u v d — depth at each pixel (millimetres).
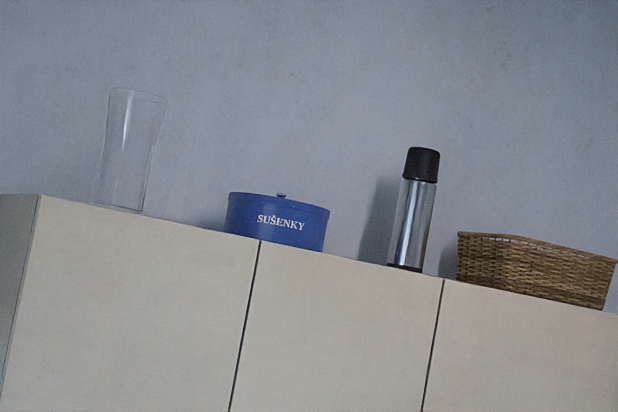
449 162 2581
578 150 2758
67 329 1846
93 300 1866
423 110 2548
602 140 2794
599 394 2377
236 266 1986
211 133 2307
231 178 2329
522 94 2678
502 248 2366
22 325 1812
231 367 1983
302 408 2049
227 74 2323
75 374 1853
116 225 1884
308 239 2125
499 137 2647
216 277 1969
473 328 2225
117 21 2213
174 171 2270
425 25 2549
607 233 2803
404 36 2523
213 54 2308
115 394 1885
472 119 2611
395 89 2513
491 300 2245
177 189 2274
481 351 2234
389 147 2506
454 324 2203
